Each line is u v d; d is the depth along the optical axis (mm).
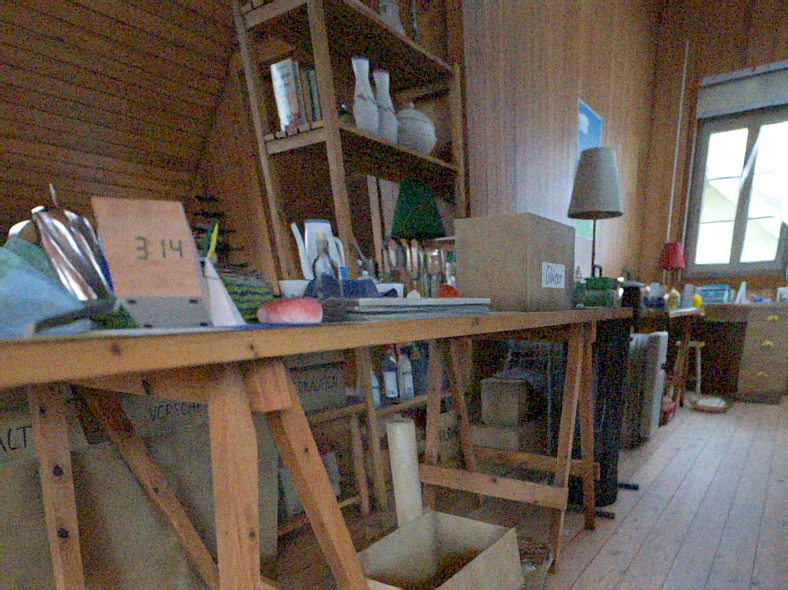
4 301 436
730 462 2928
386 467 2325
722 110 4285
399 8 2169
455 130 2290
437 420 1924
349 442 2091
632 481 2644
